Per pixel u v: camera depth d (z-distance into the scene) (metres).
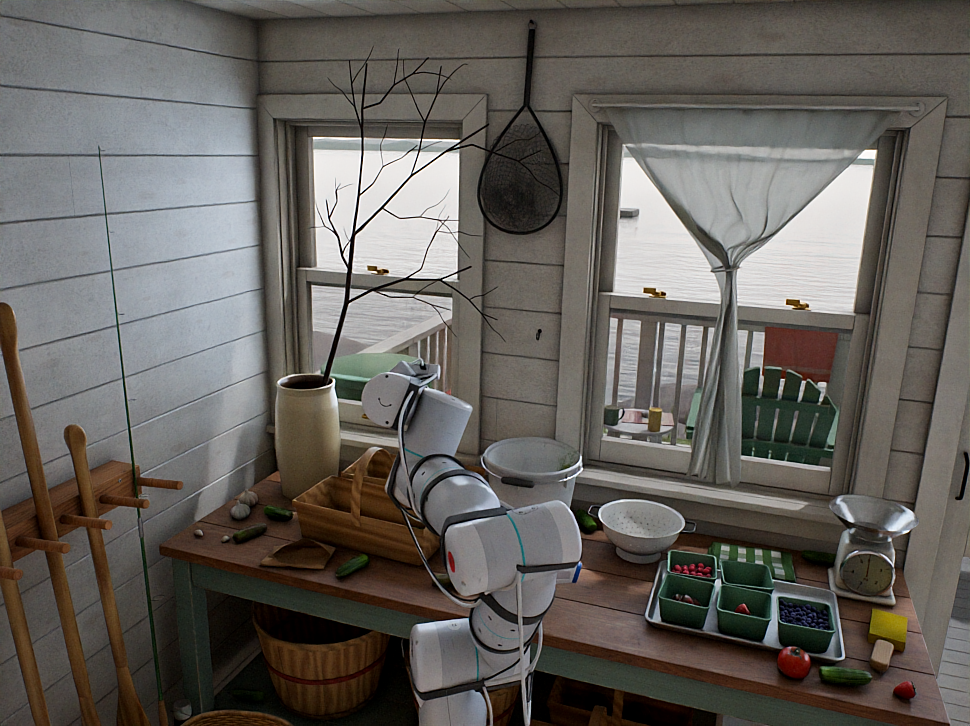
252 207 2.438
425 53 2.202
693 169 1.989
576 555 1.089
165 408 2.166
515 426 2.381
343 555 2.071
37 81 1.674
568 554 1.082
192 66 2.117
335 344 2.290
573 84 2.087
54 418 1.815
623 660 1.701
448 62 2.186
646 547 2.009
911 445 2.014
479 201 2.174
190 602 2.132
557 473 2.046
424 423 1.408
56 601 1.723
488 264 2.288
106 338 1.938
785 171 1.929
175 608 2.295
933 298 1.917
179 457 2.243
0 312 1.575
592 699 2.306
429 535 2.026
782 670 1.620
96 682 2.027
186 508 2.296
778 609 1.748
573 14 2.044
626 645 1.720
